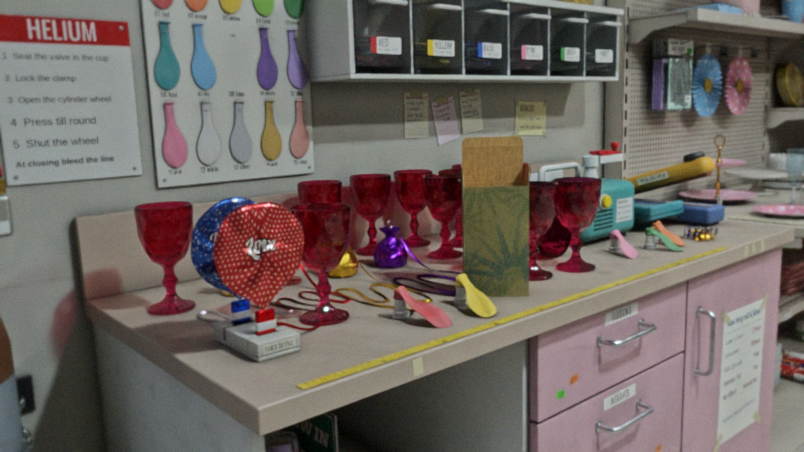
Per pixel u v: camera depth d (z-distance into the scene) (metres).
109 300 1.135
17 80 1.056
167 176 1.221
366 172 1.521
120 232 1.164
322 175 1.446
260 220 0.838
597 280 1.163
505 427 1.089
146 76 1.187
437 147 1.653
